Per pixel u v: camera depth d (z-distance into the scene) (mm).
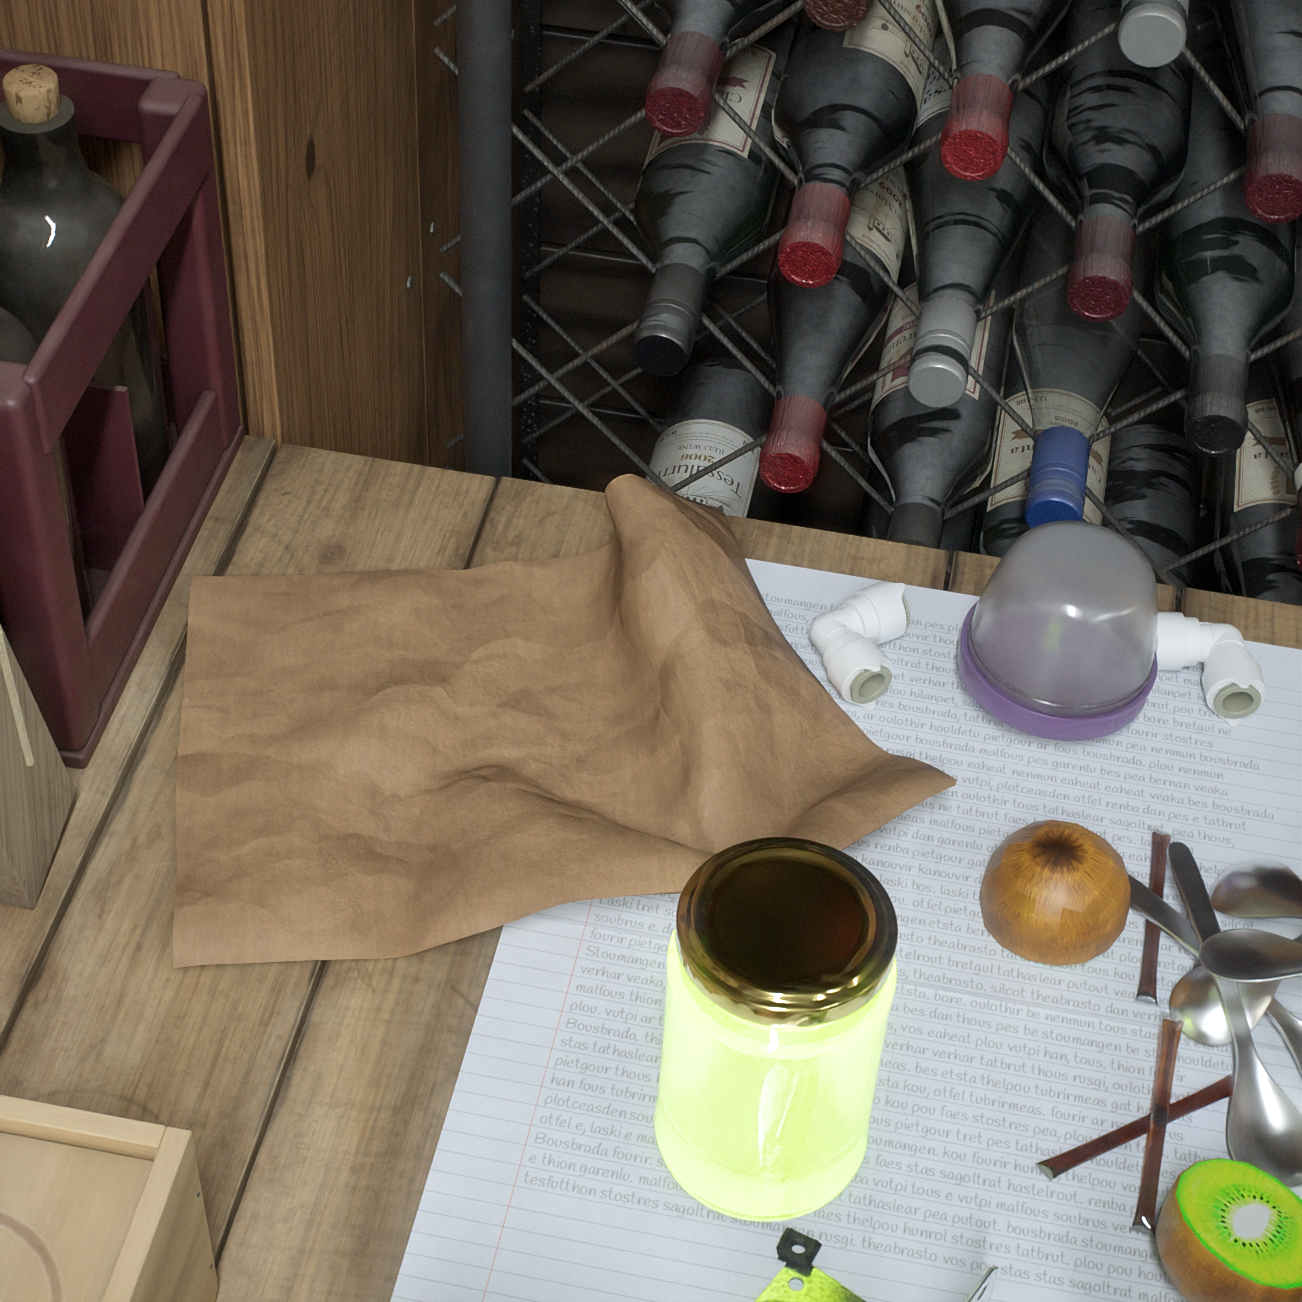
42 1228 724
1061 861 906
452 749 982
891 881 944
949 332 1259
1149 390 1607
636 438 1724
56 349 856
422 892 927
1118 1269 830
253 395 1150
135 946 911
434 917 915
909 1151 860
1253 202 1140
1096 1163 859
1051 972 917
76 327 870
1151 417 1622
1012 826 965
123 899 926
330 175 1175
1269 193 1135
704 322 1341
